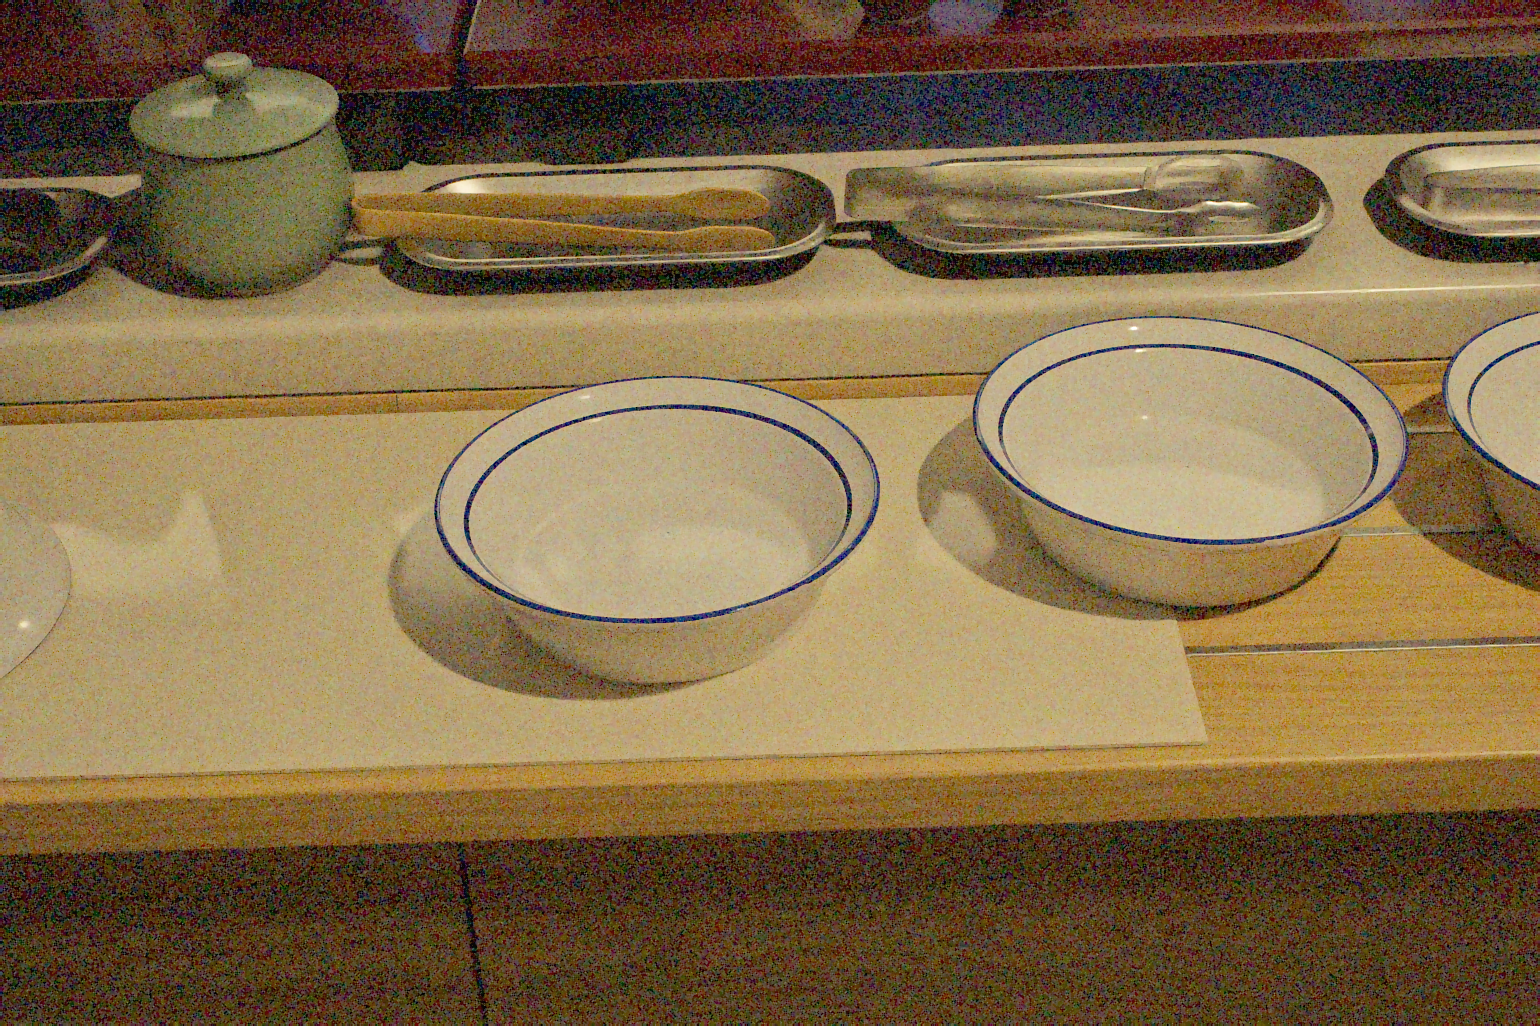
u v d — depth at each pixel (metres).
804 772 0.859
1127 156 1.129
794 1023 1.315
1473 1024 1.322
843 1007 1.308
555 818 0.868
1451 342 1.068
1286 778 0.861
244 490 1.026
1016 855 1.244
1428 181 1.096
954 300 1.056
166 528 1.003
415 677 0.910
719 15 1.151
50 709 0.900
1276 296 1.055
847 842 1.238
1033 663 0.905
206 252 1.049
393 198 1.088
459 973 1.289
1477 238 1.067
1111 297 1.055
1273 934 1.280
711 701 0.892
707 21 1.145
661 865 1.245
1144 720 0.874
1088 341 1.024
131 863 1.240
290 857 1.239
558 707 0.891
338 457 1.047
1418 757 0.857
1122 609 0.933
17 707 0.901
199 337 1.058
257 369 1.068
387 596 0.956
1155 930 1.277
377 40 1.137
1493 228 1.054
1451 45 1.123
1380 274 1.063
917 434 1.049
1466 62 1.260
